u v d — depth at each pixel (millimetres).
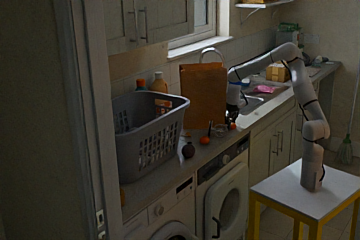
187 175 1968
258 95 2980
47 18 1277
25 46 1390
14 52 1440
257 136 2669
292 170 2141
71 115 1331
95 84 1311
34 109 1475
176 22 2199
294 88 1982
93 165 1389
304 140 1916
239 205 2562
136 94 2235
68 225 1581
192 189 2115
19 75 1465
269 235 2909
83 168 1387
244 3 3295
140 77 2519
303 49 4007
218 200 2289
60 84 1340
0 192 1840
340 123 4014
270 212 3171
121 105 2167
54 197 1579
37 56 1368
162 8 2083
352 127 3957
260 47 3823
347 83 3859
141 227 1783
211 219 2265
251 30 3626
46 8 1265
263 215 3138
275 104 2773
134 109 2240
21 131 1574
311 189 1960
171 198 1969
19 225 1828
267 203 1931
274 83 3236
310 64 3693
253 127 2491
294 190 1957
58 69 1322
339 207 1856
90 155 1369
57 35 1274
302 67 2033
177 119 2007
